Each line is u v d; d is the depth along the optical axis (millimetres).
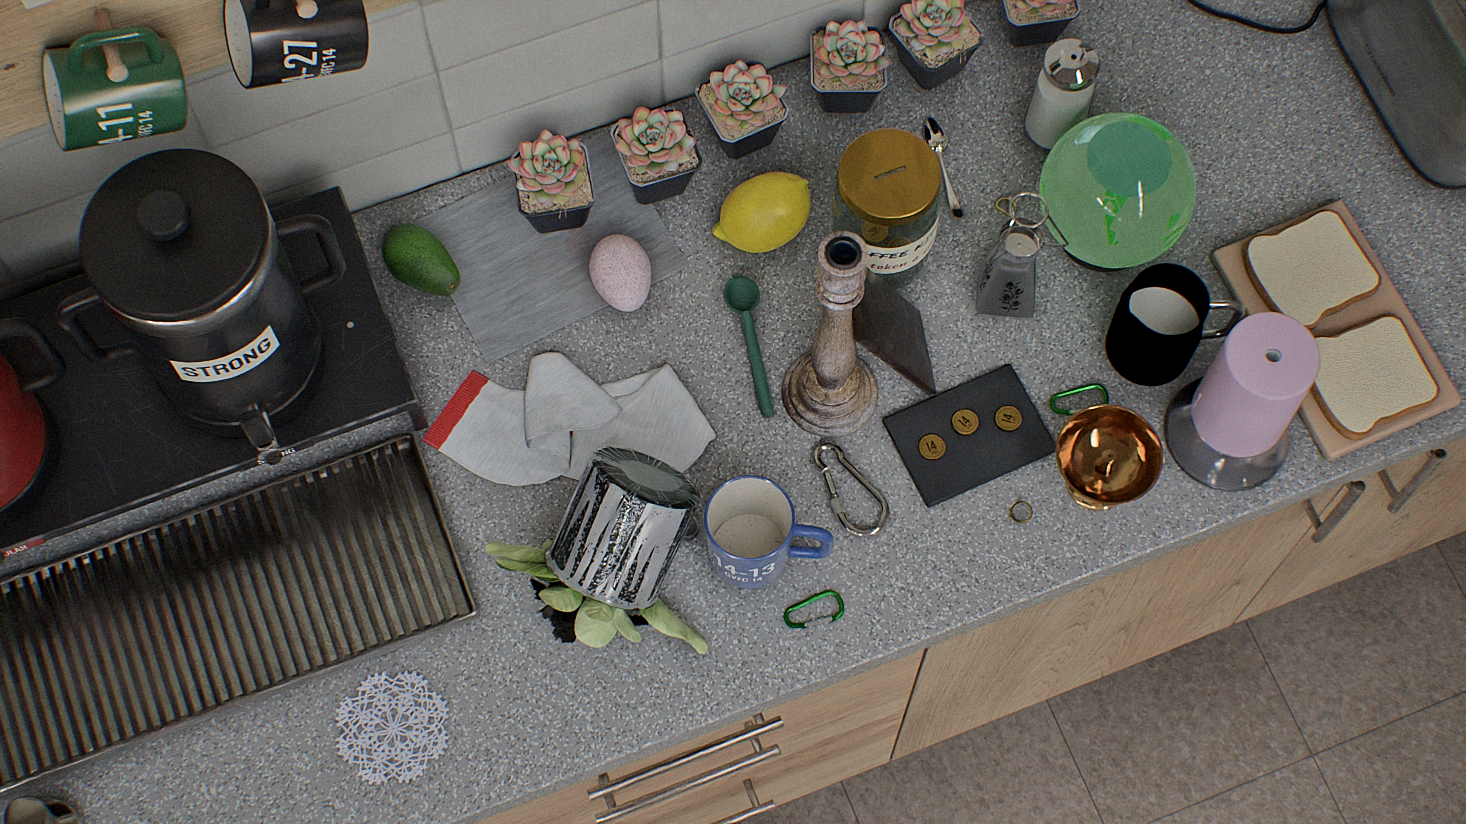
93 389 1869
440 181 2123
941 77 2132
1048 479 2000
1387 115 2118
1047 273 2079
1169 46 2175
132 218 1630
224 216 1633
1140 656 2693
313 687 1924
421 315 2061
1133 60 2169
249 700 1904
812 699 2178
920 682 2310
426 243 2028
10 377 1729
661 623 1908
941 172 2120
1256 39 2179
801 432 2017
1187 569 2316
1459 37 1960
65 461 1844
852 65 2066
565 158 2022
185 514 1963
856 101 2110
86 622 1925
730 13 2045
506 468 2000
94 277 1620
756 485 1911
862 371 2027
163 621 1942
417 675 1928
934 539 1978
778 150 2129
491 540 1976
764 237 2033
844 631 1945
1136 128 1960
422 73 1933
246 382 1753
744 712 1929
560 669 1931
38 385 1761
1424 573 2929
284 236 1696
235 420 1815
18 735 1902
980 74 2162
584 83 2059
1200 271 2081
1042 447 2004
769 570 1912
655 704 1919
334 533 1955
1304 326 1852
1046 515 1987
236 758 1899
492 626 1946
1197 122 2142
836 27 2087
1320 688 2869
